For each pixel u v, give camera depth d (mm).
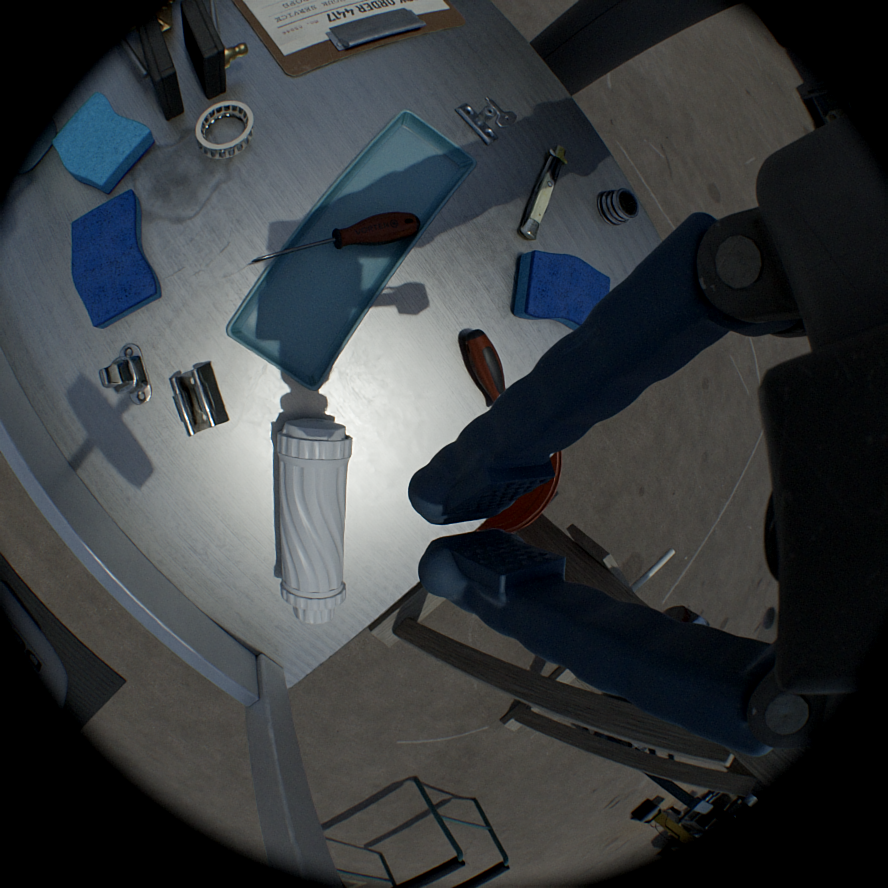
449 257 405
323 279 358
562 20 552
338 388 377
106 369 230
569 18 534
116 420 298
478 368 404
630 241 493
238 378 342
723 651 70
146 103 266
